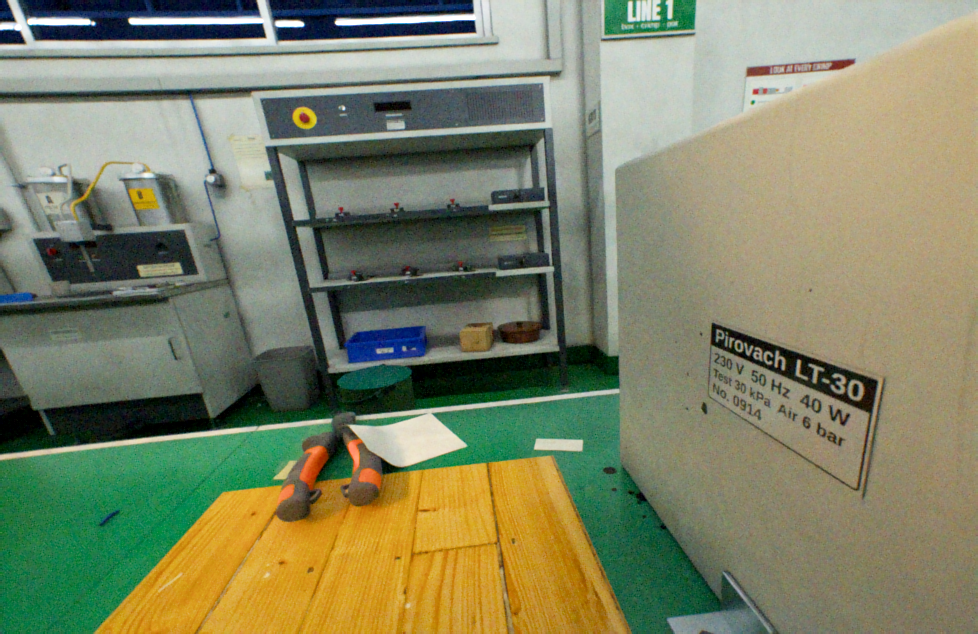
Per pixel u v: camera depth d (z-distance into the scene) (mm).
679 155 187
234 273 2391
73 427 2045
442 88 1825
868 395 112
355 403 1740
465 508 289
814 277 124
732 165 153
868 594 122
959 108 87
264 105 1785
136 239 2094
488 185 2325
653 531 256
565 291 2594
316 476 325
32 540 298
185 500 327
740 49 2281
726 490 185
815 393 129
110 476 373
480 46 2168
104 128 2135
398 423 430
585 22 2123
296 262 1985
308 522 287
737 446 172
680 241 196
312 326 2082
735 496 179
